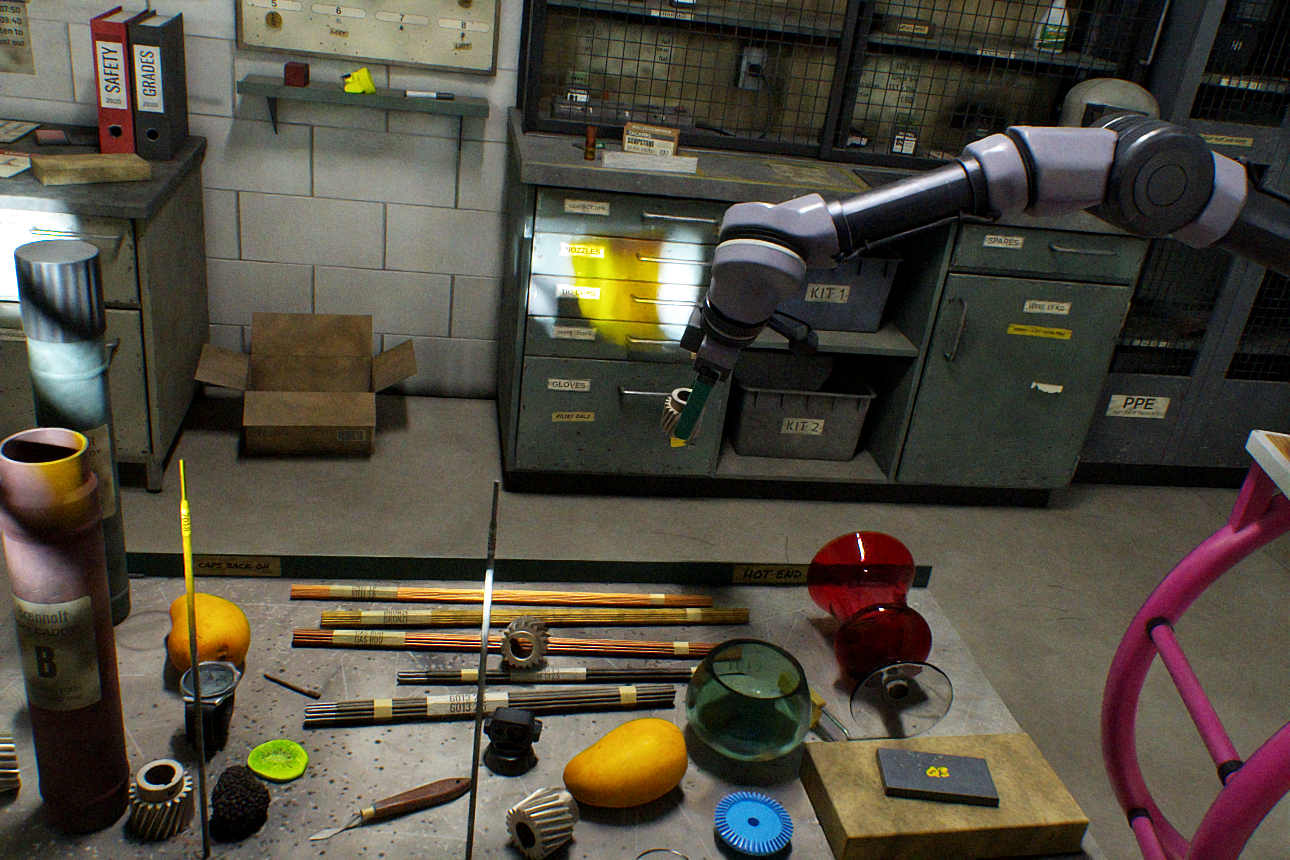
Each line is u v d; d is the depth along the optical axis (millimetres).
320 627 1134
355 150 3141
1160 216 1080
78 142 2785
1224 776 1233
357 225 3236
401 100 2922
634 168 2642
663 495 3129
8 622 1079
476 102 3054
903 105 3333
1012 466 3198
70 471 745
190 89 2999
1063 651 2691
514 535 2844
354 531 2765
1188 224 1104
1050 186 1063
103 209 2413
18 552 754
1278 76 3299
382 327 3388
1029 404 3112
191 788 883
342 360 3243
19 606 776
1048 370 3072
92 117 2990
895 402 3144
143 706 1000
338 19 2950
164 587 1160
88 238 2420
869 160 3002
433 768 978
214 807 878
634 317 2797
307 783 943
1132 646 1524
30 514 739
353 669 1082
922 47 2977
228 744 972
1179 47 2961
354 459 3092
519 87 3094
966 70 3318
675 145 2772
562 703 1060
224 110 3036
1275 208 1124
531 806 893
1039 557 3091
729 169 2772
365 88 2921
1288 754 1165
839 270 2968
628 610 1205
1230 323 3312
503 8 3038
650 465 2997
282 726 1000
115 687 842
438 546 2753
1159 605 1493
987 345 3004
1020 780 1005
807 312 3014
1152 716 2504
